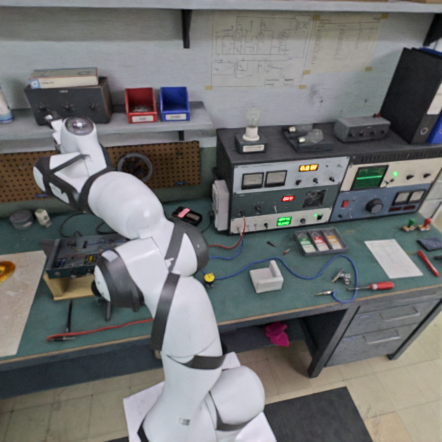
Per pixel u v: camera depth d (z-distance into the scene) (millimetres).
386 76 1367
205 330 501
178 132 1321
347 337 1447
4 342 958
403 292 1160
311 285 1169
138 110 1108
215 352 526
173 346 491
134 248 524
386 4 914
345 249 1296
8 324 1005
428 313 1482
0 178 1283
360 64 1303
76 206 622
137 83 1170
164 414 539
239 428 581
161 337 494
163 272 524
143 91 1148
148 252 522
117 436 1483
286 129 1294
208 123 1086
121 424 1522
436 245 1346
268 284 1110
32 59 1050
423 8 943
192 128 1085
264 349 1843
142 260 512
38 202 1417
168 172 1434
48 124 890
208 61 1172
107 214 555
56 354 937
